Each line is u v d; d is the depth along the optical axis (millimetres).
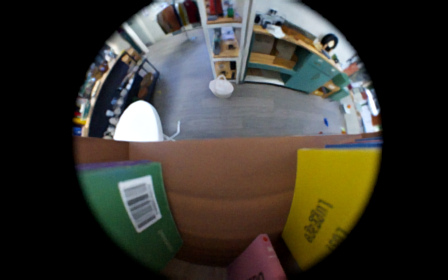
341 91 639
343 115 1113
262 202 63
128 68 588
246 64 813
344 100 992
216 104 1165
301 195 51
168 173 67
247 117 1137
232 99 1168
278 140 68
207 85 1205
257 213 61
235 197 64
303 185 52
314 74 630
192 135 1127
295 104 1149
